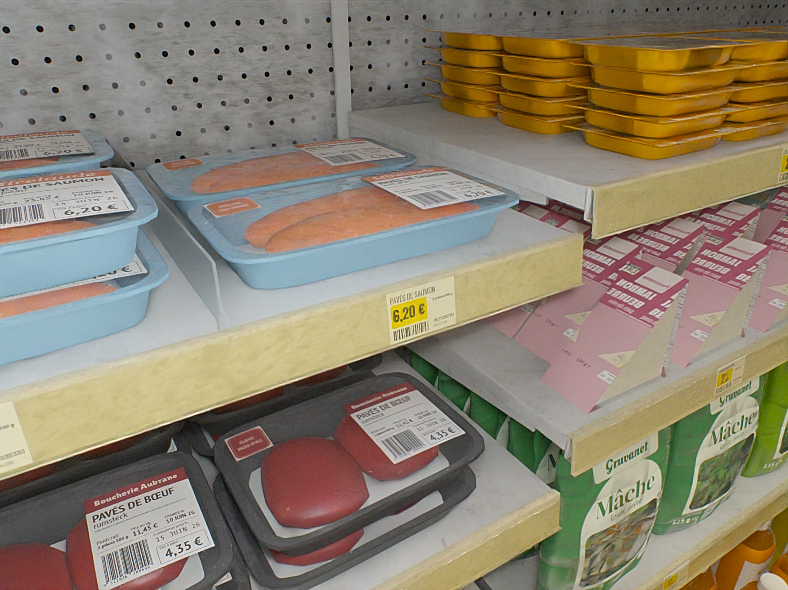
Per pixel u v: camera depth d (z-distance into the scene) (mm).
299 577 483
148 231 519
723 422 813
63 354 342
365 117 778
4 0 584
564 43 579
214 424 612
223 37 703
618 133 584
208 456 611
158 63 677
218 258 465
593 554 722
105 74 654
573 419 612
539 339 729
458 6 851
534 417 626
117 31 644
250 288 417
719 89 565
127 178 395
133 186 378
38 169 421
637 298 647
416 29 831
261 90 750
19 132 633
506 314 779
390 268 446
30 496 531
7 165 434
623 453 699
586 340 661
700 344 695
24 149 454
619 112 573
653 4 1055
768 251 697
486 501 605
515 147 619
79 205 335
